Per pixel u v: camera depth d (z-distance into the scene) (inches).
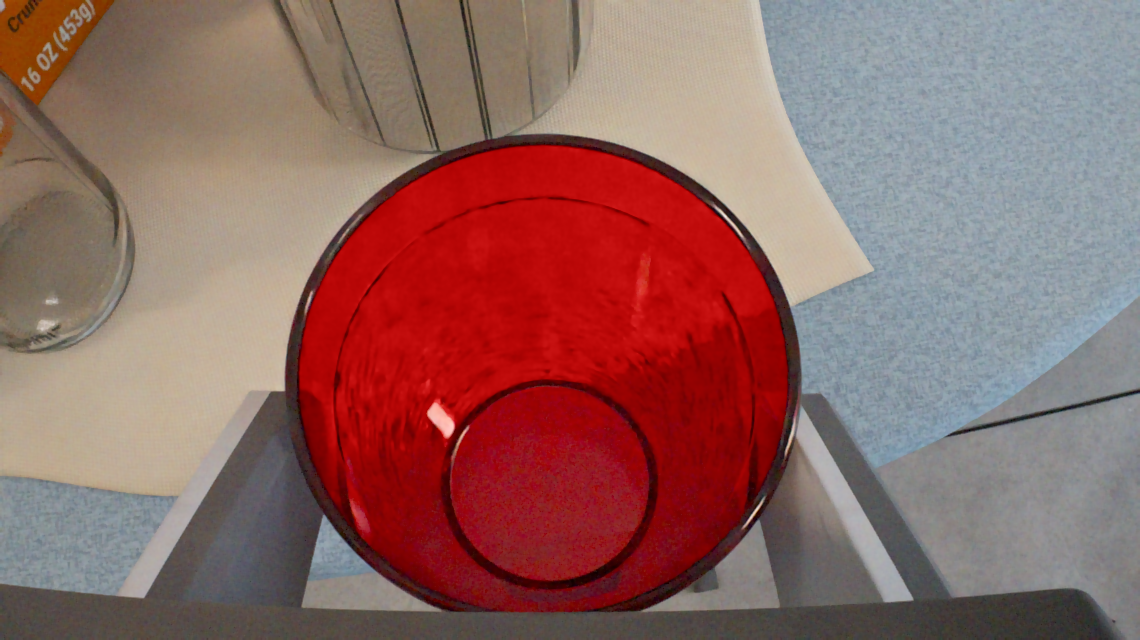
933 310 11.17
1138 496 44.81
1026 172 11.82
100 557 10.07
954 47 12.46
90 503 10.28
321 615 2.61
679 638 2.60
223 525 3.73
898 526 3.87
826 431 4.73
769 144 11.85
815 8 12.62
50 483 10.34
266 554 4.08
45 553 10.06
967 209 11.63
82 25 12.17
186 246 11.34
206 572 3.44
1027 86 12.28
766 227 11.46
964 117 12.08
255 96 12.07
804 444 4.59
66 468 10.37
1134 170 11.88
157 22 12.50
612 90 12.10
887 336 11.06
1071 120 12.11
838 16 12.58
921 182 11.74
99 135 11.89
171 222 11.45
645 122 11.95
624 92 12.09
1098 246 11.49
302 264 11.27
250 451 4.35
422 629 2.59
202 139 11.85
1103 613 2.74
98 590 10.05
